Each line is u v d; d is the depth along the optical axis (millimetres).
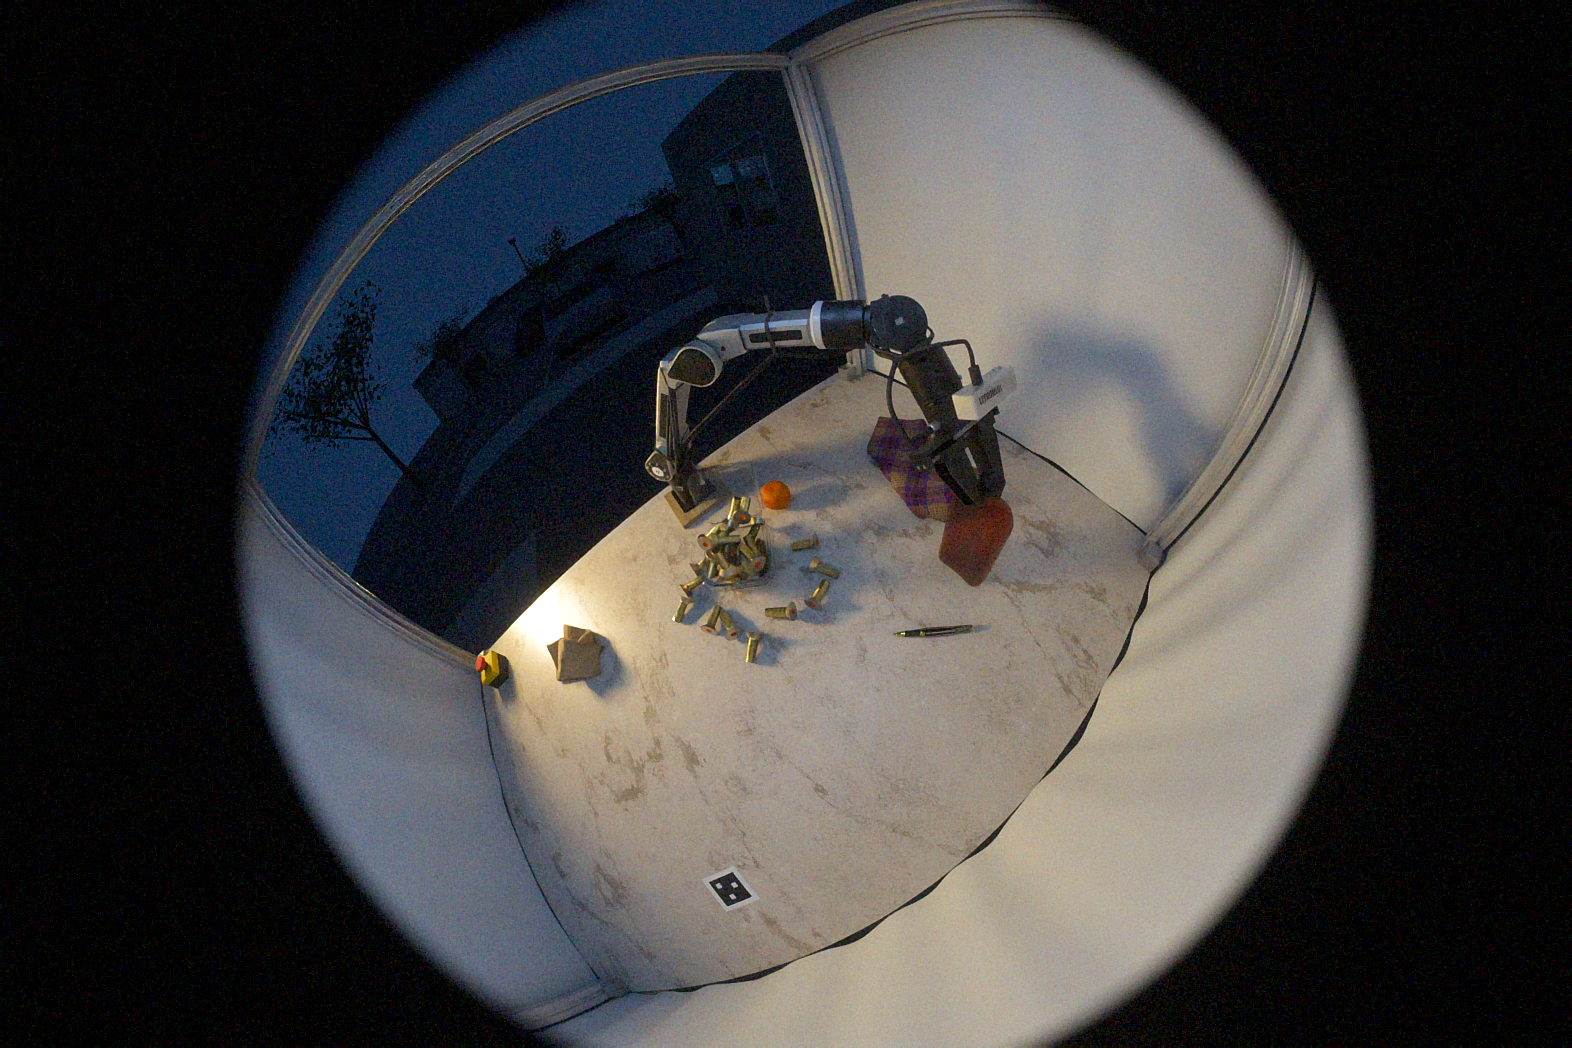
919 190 374
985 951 77
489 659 531
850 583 536
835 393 850
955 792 318
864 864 283
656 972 149
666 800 376
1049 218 253
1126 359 306
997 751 334
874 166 384
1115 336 302
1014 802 282
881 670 445
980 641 431
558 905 217
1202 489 253
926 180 347
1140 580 387
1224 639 114
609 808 368
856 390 839
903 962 114
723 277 3762
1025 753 318
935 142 268
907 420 726
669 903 259
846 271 647
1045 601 432
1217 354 149
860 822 323
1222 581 158
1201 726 95
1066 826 164
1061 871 115
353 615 208
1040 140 150
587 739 450
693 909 253
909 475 612
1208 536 224
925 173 336
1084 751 261
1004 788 299
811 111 308
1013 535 511
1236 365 125
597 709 484
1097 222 196
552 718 481
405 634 353
